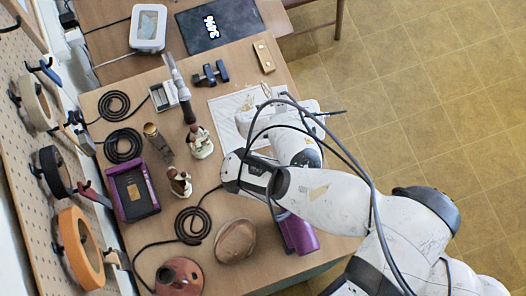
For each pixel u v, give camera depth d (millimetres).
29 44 1270
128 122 1654
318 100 2581
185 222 1582
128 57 1824
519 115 2561
